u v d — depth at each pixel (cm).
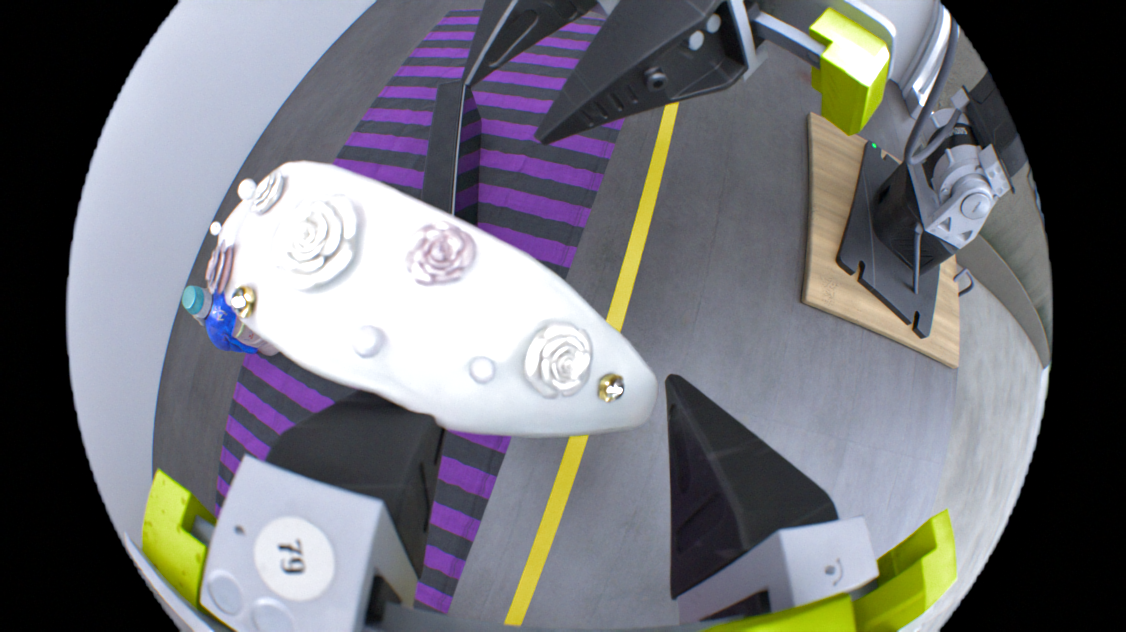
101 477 12.5
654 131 34.2
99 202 14.0
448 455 27.7
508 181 33.3
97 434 15.2
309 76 42.0
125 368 24.2
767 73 36.1
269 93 37.6
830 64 6.9
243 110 34.6
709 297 29.7
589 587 24.5
